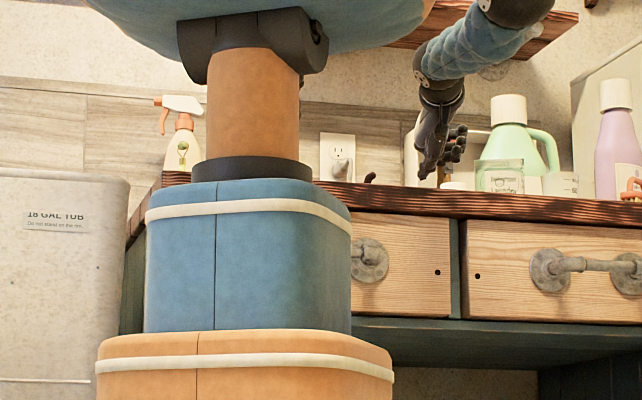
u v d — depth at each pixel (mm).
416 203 1820
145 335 1215
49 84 2338
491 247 1850
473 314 1820
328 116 2474
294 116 1347
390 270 1801
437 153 1885
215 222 1252
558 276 1863
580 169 2493
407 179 2467
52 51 2364
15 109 2311
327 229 1279
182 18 1358
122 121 2361
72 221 1664
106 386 1222
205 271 1244
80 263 1657
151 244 1281
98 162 2332
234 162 1293
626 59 2344
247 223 1241
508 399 2460
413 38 2496
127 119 2364
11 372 1610
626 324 1919
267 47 1336
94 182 1681
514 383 2470
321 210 1264
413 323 1823
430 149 1882
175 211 1267
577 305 1868
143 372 1201
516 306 1841
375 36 1417
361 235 1800
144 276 1906
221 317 1228
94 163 2330
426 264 1817
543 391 2444
